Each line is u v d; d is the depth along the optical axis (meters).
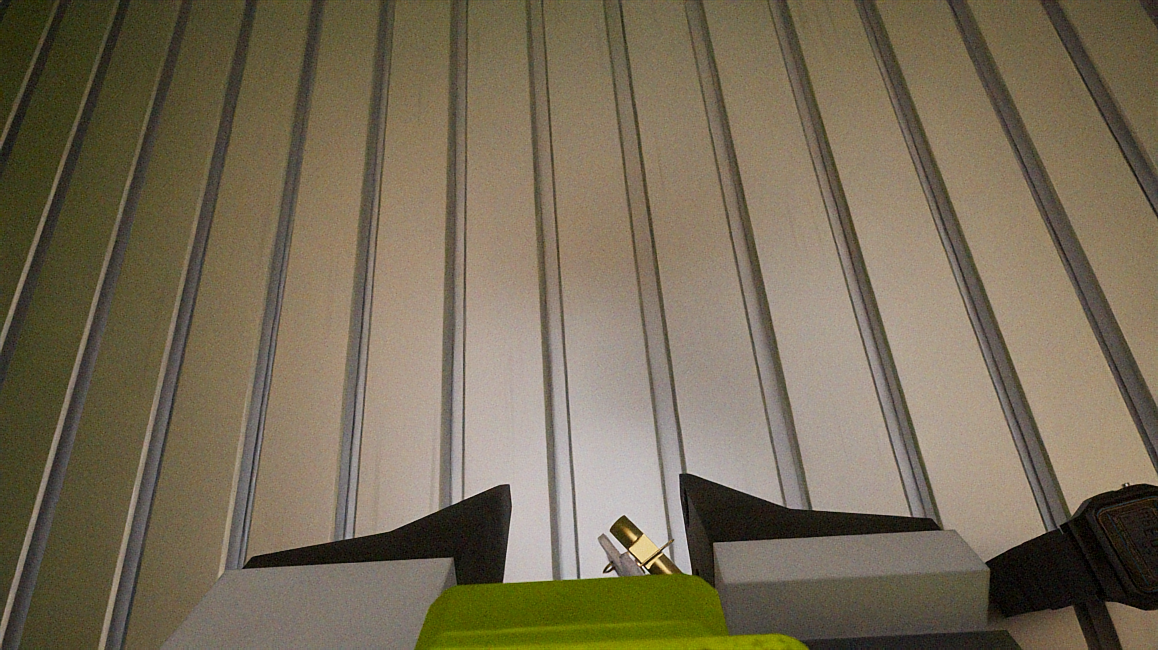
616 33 0.454
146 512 0.341
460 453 0.339
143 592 0.314
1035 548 0.238
